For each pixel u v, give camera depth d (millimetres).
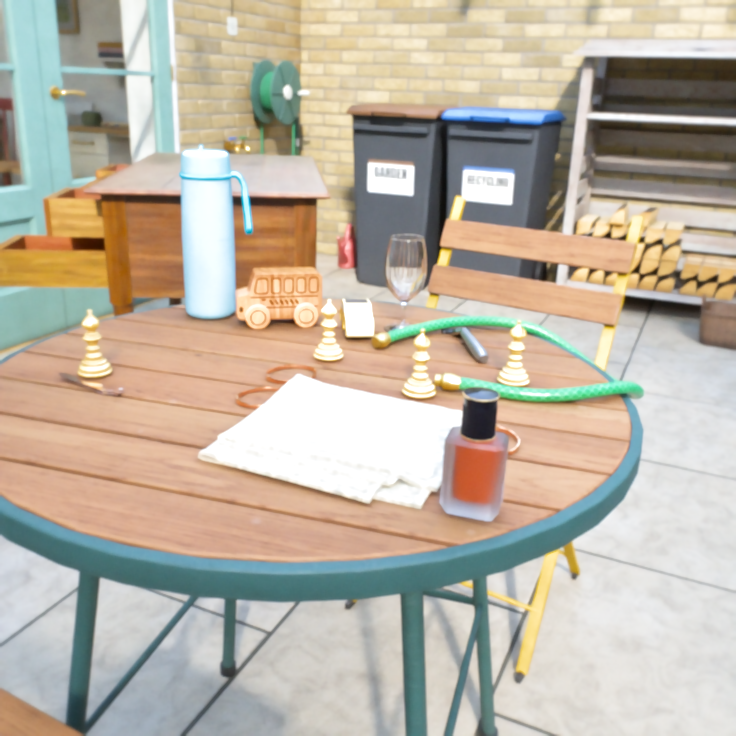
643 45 3712
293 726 1343
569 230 3922
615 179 4196
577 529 657
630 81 4022
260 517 623
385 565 570
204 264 1101
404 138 3964
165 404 836
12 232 3062
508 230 1623
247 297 1091
